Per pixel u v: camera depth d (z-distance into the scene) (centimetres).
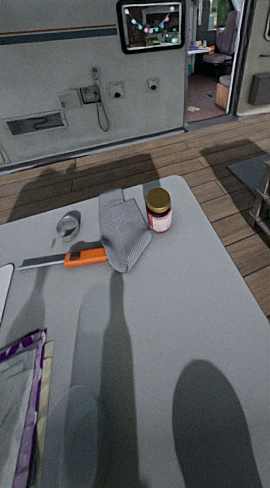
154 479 22.5
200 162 165.6
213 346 31.2
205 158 169.9
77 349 32.0
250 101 222.8
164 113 207.9
